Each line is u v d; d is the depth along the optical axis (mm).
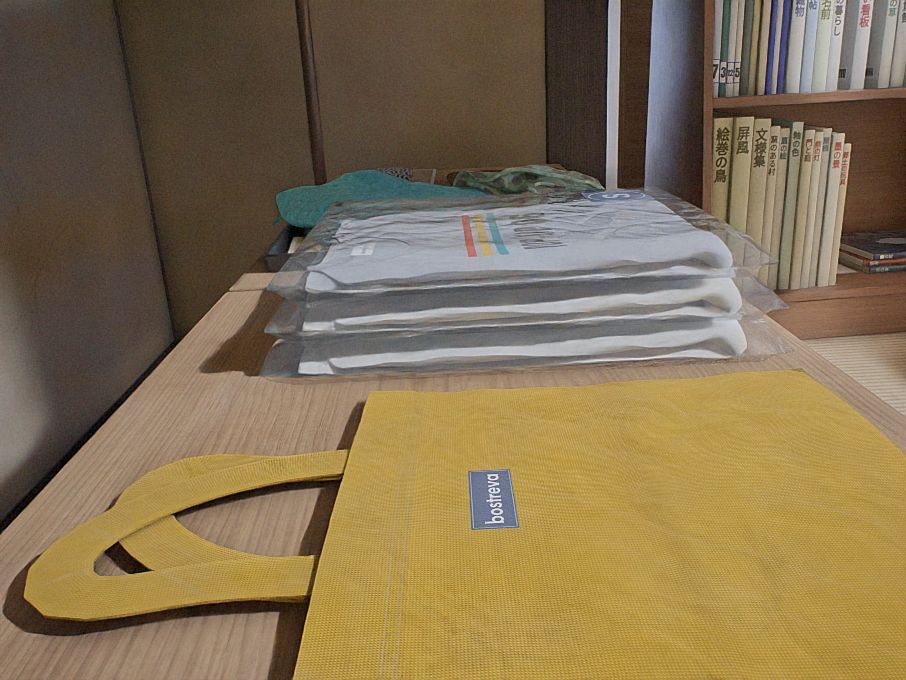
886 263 1579
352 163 1607
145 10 1501
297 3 1377
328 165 1607
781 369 478
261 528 339
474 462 366
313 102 1431
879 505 313
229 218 1638
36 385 1135
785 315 1494
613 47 1821
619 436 383
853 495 320
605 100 1575
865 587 265
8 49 1111
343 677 239
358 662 245
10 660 268
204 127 1575
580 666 238
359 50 1535
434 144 1599
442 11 1516
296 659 261
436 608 268
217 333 606
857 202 1756
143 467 399
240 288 737
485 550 297
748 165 1413
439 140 1597
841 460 348
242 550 323
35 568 303
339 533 312
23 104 1143
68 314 1243
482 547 299
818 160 1424
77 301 1276
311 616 266
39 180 1177
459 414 422
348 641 254
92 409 1307
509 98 1573
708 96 1380
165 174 1604
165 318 1672
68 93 1287
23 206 1127
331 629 260
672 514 311
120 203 1471
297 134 1585
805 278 1498
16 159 1116
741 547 291
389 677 238
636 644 244
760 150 1407
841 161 1430
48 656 269
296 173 1611
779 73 1407
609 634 249
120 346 1434
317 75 1549
